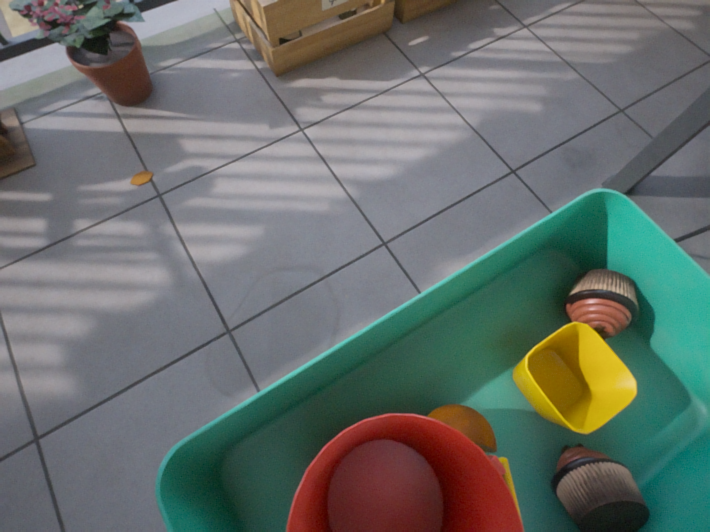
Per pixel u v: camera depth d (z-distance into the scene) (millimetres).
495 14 1216
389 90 1085
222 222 914
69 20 793
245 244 893
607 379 358
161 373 779
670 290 359
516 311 419
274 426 370
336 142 1011
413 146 1011
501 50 1155
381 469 356
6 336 801
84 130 1010
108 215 915
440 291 332
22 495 693
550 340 366
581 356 375
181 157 983
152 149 991
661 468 360
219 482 345
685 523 289
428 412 378
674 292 356
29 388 763
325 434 369
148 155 983
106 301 834
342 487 350
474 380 391
